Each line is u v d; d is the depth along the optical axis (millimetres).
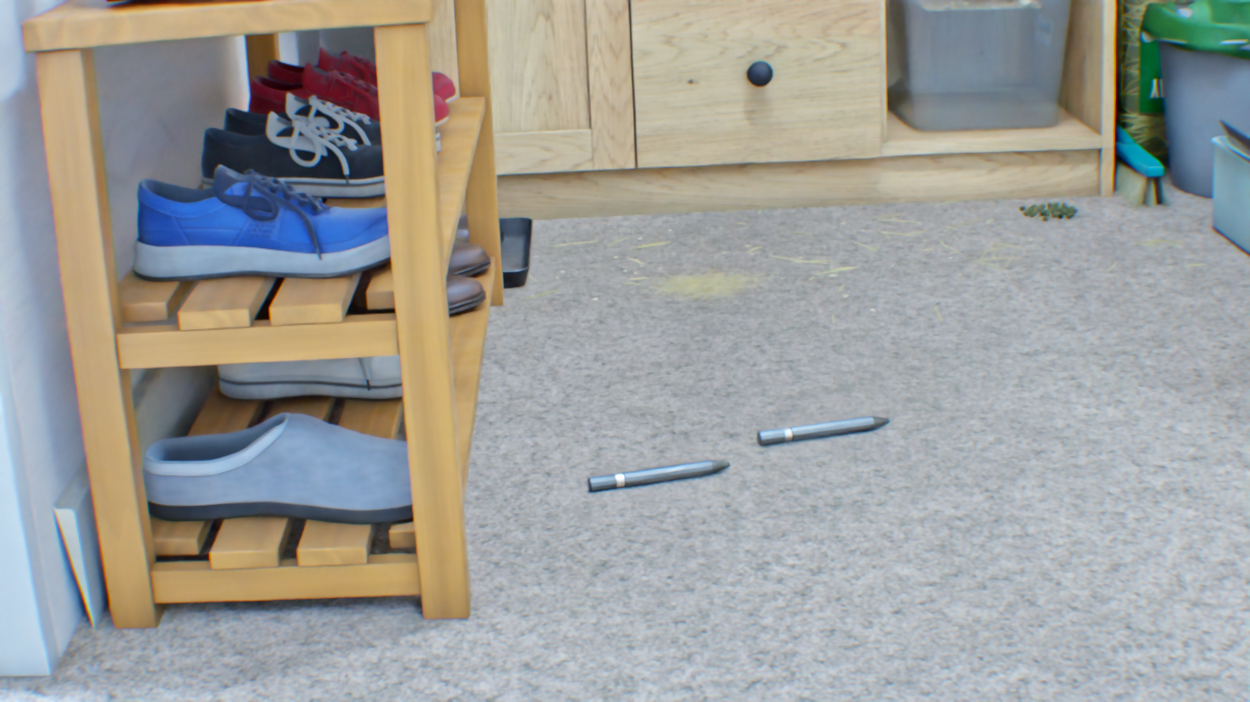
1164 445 1575
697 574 1375
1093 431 1617
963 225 2333
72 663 1264
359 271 1304
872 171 2443
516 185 2435
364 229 1308
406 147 1209
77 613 1325
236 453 1344
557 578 1379
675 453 1616
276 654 1273
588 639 1280
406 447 1367
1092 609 1281
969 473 1539
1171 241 2220
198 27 1171
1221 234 2247
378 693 1214
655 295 2087
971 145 2423
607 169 2400
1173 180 2496
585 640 1279
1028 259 2168
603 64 2356
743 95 2374
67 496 1308
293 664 1258
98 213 1217
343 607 1343
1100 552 1372
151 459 1351
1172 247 2196
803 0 2336
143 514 1298
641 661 1245
